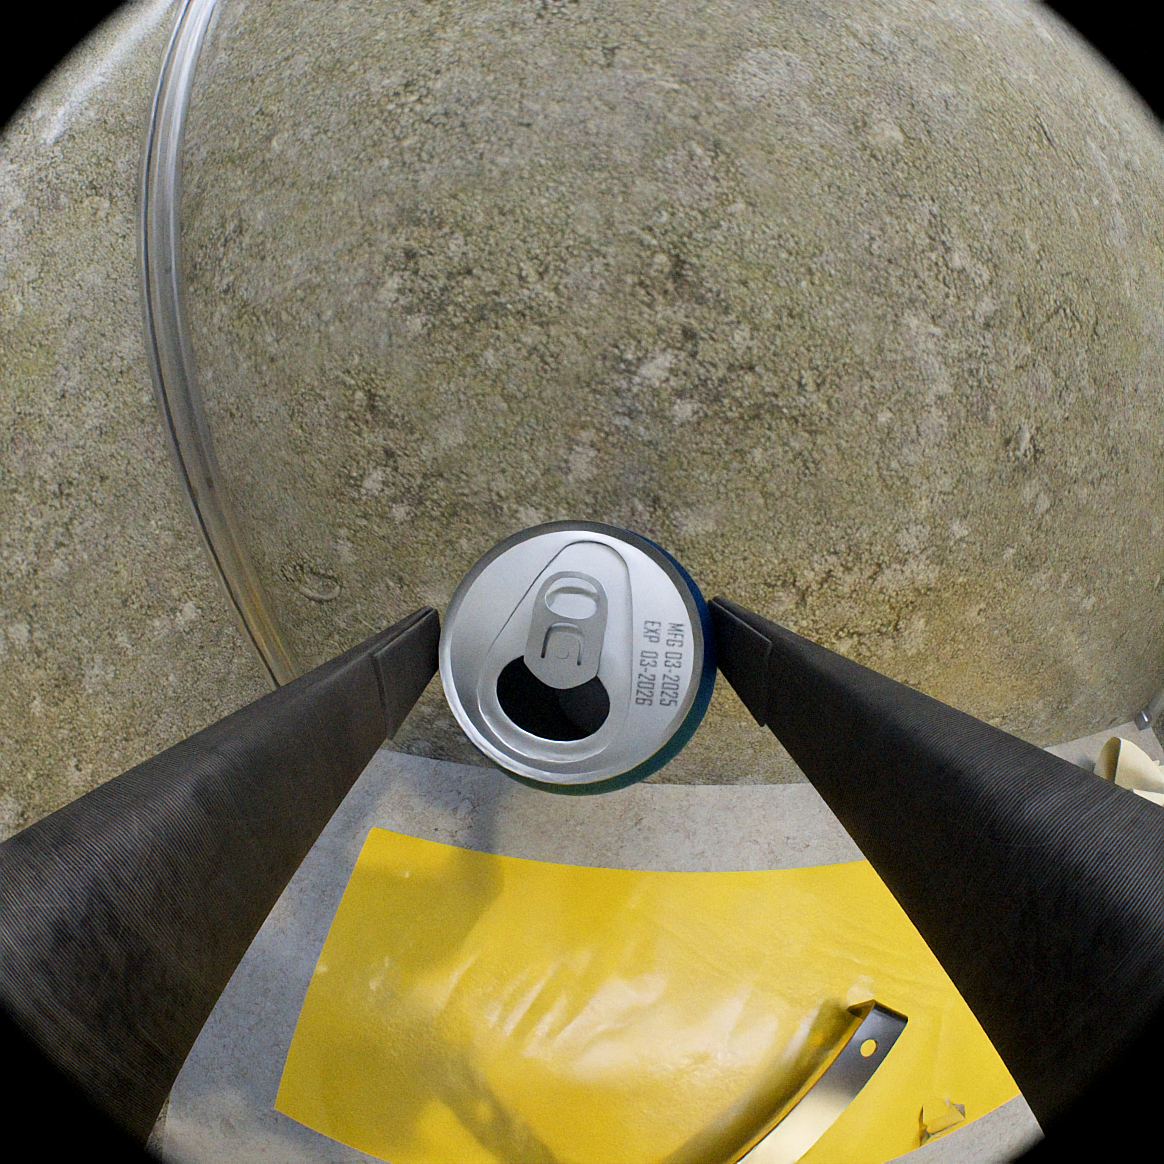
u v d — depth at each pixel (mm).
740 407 162
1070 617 184
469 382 169
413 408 177
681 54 87
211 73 71
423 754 315
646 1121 107
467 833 267
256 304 153
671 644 93
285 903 205
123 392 138
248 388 176
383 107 104
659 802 285
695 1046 146
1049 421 133
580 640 96
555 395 168
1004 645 202
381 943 195
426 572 222
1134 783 149
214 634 221
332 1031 138
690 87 96
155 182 94
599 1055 145
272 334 161
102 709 133
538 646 95
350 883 226
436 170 122
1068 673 207
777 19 68
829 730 53
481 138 114
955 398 142
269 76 84
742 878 232
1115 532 148
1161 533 134
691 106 101
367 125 109
